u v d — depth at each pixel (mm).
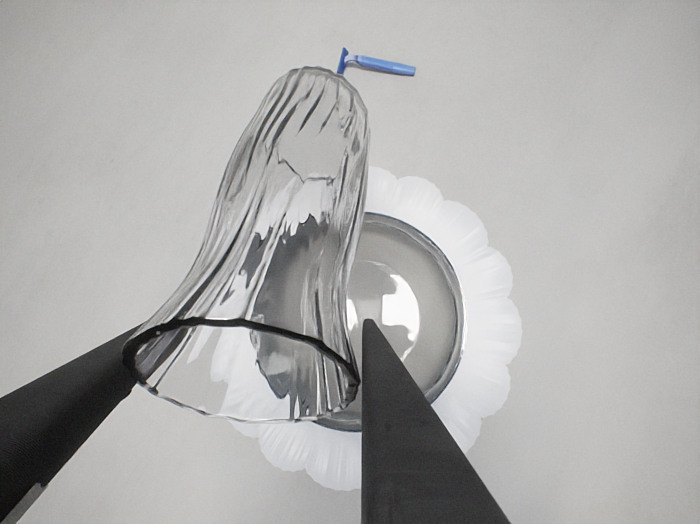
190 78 518
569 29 464
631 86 441
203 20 533
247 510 404
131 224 486
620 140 431
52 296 480
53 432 69
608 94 443
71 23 561
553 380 392
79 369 82
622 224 413
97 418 80
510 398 394
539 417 387
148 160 501
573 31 463
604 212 418
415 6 496
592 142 434
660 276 399
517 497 376
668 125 428
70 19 563
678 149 421
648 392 380
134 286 469
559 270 412
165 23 540
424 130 462
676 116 428
